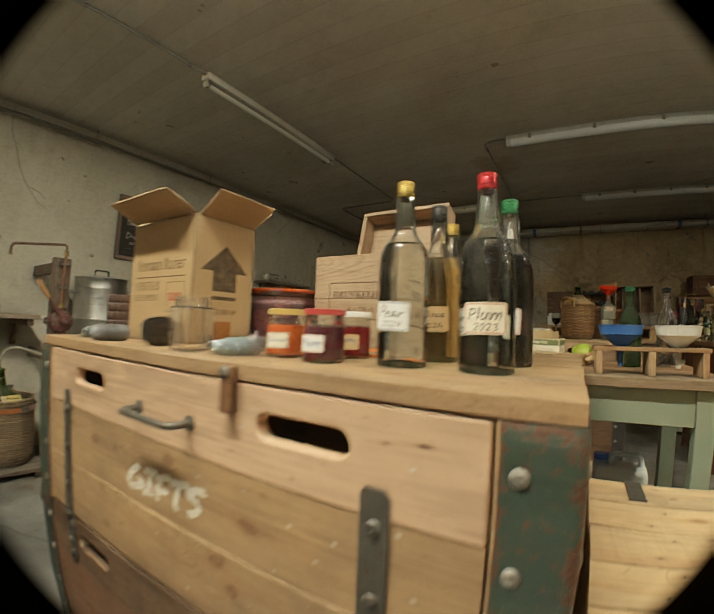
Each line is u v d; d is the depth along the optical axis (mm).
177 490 574
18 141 2157
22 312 2231
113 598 682
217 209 868
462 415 373
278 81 2070
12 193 2156
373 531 388
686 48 1482
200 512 543
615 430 2339
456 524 353
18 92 1981
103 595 706
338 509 422
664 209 3826
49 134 2330
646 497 719
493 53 1762
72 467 782
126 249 2848
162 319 756
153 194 824
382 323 546
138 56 1804
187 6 1488
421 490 374
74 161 2495
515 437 331
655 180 3100
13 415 1737
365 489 401
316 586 429
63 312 2004
